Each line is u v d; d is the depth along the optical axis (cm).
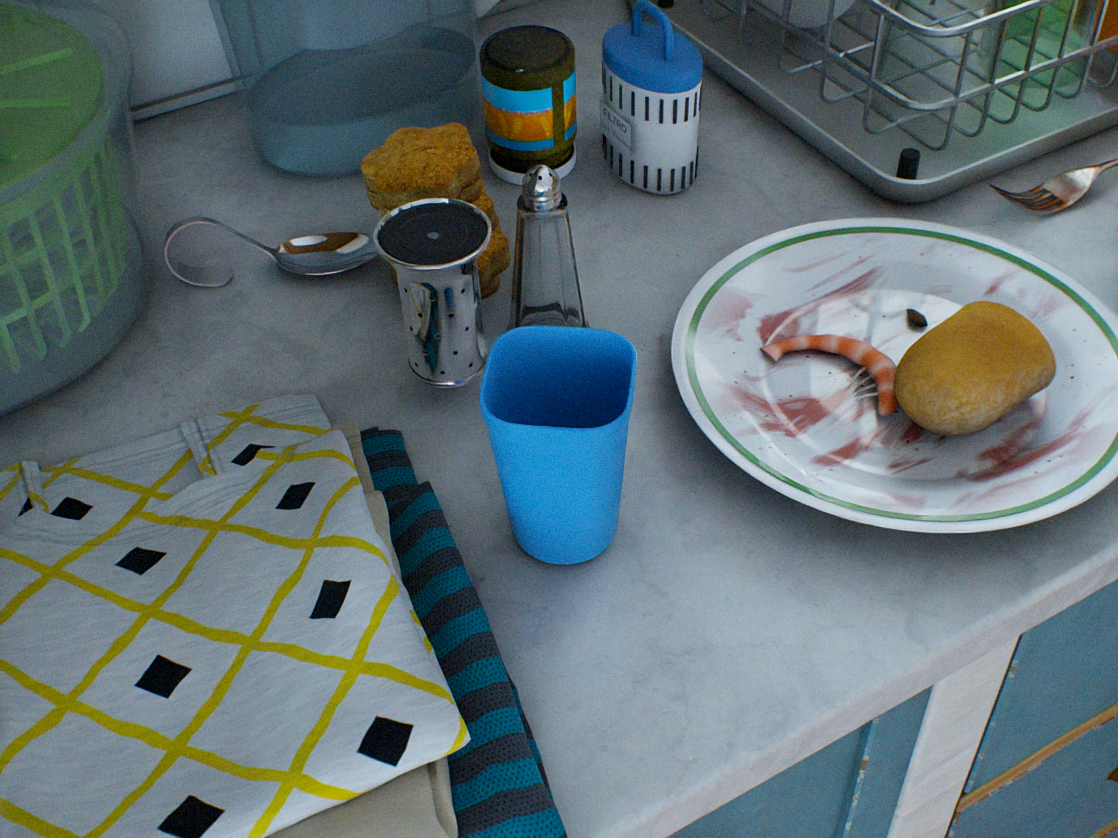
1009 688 74.9
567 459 54.2
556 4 99.4
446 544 58.4
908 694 57.8
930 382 62.9
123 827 47.6
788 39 94.0
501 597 59.4
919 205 80.0
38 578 57.5
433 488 64.3
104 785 49.8
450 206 64.1
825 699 55.2
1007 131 84.8
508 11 98.8
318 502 59.3
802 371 68.8
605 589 59.6
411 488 63.6
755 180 82.3
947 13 96.1
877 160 82.8
